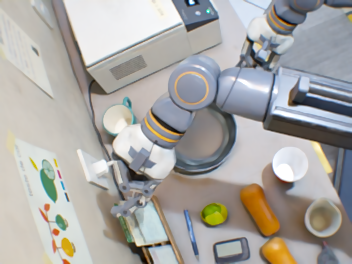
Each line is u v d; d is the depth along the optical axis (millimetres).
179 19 940
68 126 869
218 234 971
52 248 523
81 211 708
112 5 985
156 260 836
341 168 1542
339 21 1904
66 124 860
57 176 657
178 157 1033
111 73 1027
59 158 722
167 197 1019
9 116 580
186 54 1091
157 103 531
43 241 507
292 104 480
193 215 995
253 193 928
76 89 1098
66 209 631
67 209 635
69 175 734
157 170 573
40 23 1006
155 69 1100
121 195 1035
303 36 1914
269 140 1014
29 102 692
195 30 997
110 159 1068
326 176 963
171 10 951
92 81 1111
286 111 478
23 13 883
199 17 970
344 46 1863
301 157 897
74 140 867
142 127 556
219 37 1074
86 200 764
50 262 496
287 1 669
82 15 993
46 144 687
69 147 810
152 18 953
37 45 882
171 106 525
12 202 476
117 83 1086
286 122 488
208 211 942
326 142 520
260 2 1996
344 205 1457
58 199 621
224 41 1114
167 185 1028
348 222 922
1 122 544
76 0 1011
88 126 1049
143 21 955
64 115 875
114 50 946
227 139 1025
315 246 921
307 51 1888
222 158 987
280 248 883
